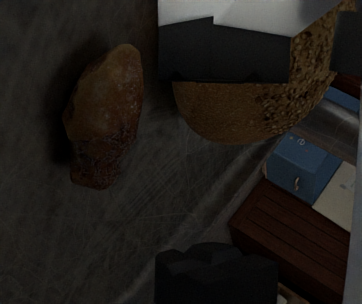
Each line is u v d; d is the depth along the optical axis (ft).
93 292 0.548
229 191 0.682
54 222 0.422
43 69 0.325
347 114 0.735
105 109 0.340
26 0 0.283
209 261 0.284
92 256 0.506
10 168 0.345
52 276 0.461
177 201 0.609
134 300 0.620
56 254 0.449
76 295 0.519
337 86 9.569
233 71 0.233
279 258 9.420
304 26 0.246
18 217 0.379
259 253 10.119
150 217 0.570
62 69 0.339
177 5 0.242
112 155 0.362
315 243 9.270
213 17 0.221
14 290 0.420
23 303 0.442
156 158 0.513
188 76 0.239
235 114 0.427
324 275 8.875
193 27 0.233
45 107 0.345
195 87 0.410
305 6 0.226
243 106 0.418
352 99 9.021
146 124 0.465
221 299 0.248
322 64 0.430
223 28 0.225
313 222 9.491
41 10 0.297
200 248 0.299
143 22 0.385
